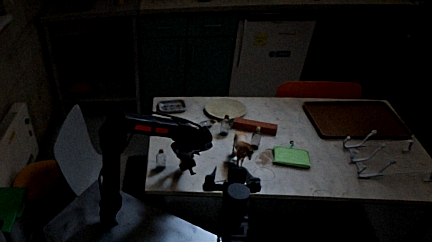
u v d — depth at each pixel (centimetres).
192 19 231.7
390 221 197.5
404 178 121.5
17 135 211.7
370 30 213.6
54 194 191.4
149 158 146.4
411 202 114.9
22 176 204.6
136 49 255.6
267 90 263.6
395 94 256.4
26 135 225.2
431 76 239.8
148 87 278.5
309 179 127.2
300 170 131.0
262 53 242.4
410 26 233.3
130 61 322.6
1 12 204.9
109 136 101.5
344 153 134.4
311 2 209.5
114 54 319.7
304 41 229.9
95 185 147.6
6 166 199.7
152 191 133.7
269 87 261.3
